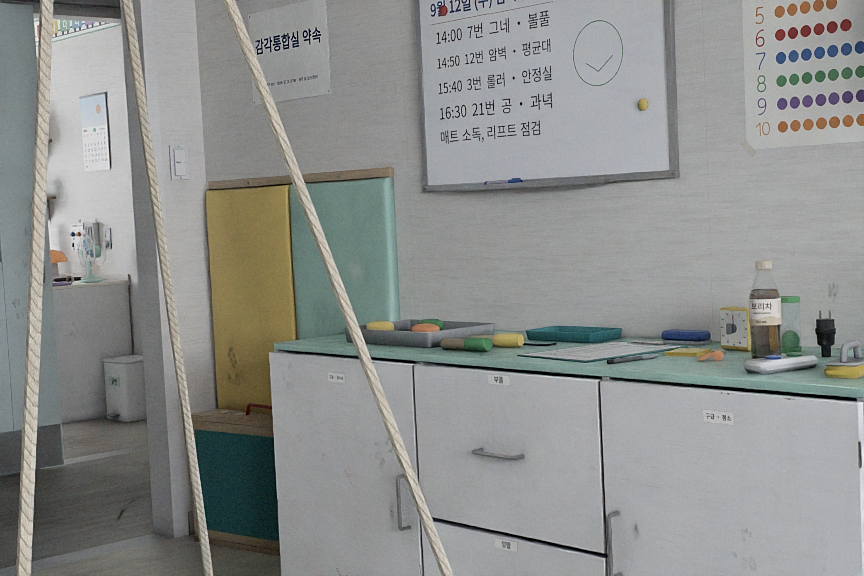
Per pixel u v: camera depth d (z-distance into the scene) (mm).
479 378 3032
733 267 3122
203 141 4732
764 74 3018
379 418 3309
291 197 4308
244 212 4509
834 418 2370
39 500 5428
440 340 3347
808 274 2977
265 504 4379
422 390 3181
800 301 2997
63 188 8199
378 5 3978
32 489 1333
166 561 4371
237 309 4590
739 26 3058
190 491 4722
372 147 4051
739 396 2514
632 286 3349
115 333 7639
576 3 3395
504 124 3616
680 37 3181
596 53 3359
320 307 4242
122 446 6606
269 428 4342
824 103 2913
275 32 4359
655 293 3297
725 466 2551
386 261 3991
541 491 2916
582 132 3414
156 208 1886
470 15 3679
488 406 3018
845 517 2370
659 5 3204
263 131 4460
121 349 7667
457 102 3744
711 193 3151
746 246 3091
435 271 3886
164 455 4675
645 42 3243
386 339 3440
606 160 3363
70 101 8043
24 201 5989
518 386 2943
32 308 1373
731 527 2552
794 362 2605
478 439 3051
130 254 7666
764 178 3041
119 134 7648
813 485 2412
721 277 3149
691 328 3225
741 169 3084
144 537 4712
